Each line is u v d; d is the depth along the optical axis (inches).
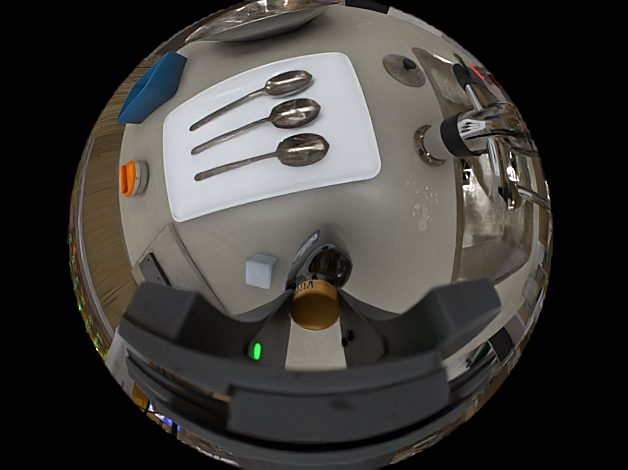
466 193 15.06
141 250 10.92
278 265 10.07
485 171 13.95
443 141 5.60
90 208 24.31
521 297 9.46
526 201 8.44
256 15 4.35
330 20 5.45
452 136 4.85
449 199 8.39
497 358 26.69
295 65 6.87
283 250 9.83
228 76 7.43
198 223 9.84
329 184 8.16
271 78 6.94
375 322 2.21
